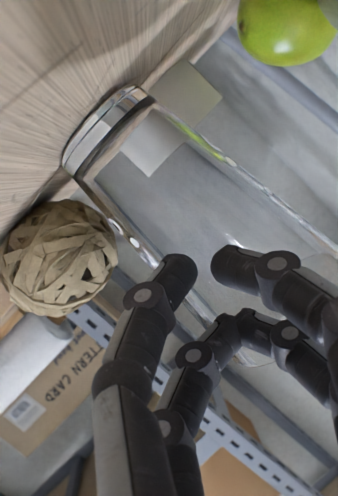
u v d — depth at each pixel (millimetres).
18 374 753
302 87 546
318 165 906
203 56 906
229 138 1068
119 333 139
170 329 154
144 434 107
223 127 1062
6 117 108
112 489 95
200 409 155
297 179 1096
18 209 224
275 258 145
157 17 152
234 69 829
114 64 156
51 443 1187
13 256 236
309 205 1109
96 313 676
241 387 1147
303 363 152
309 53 267
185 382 159
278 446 1230
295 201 1105
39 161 178
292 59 271
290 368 157
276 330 167
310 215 1114
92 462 1100
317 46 263
